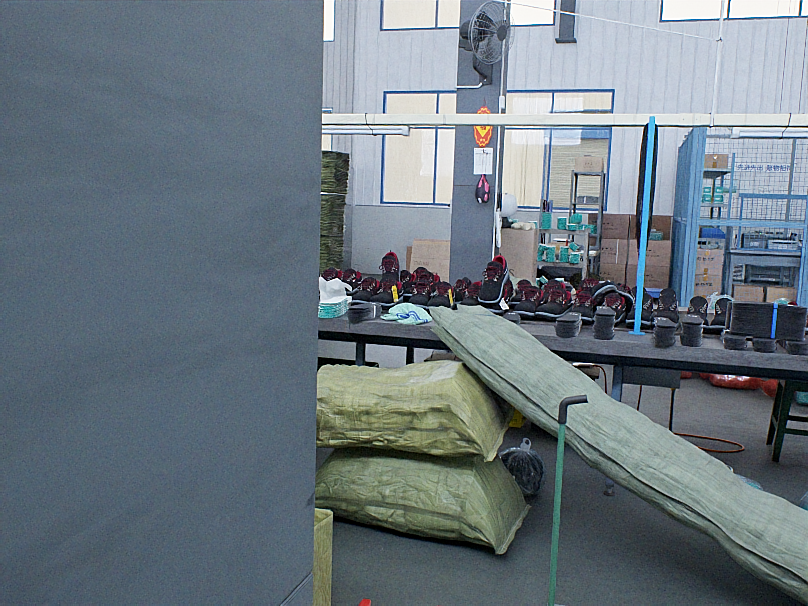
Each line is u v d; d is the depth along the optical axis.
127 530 0.186
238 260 0.227
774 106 11.846
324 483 3.088
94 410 0.172
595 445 2.688
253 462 0.245
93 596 0.176
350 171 13.732
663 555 2.952
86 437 0.170
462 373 2.987
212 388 0.218
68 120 0.158
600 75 12.510
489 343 2.934
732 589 2.703
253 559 0.250
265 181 0.240
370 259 13.976
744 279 12.218
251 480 0.245
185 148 0.198
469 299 3.889
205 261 0.210
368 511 3.017
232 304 0.226
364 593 2.592
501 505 2.966
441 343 3.746
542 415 2.808
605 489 3.626
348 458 3.117
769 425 4.406
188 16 0.195
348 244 13.884
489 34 5.605
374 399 2.960
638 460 2.623
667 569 2.838
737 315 3.143
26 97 0.147
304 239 0.270
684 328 3.171
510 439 4.353
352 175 13.841
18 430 0.151
